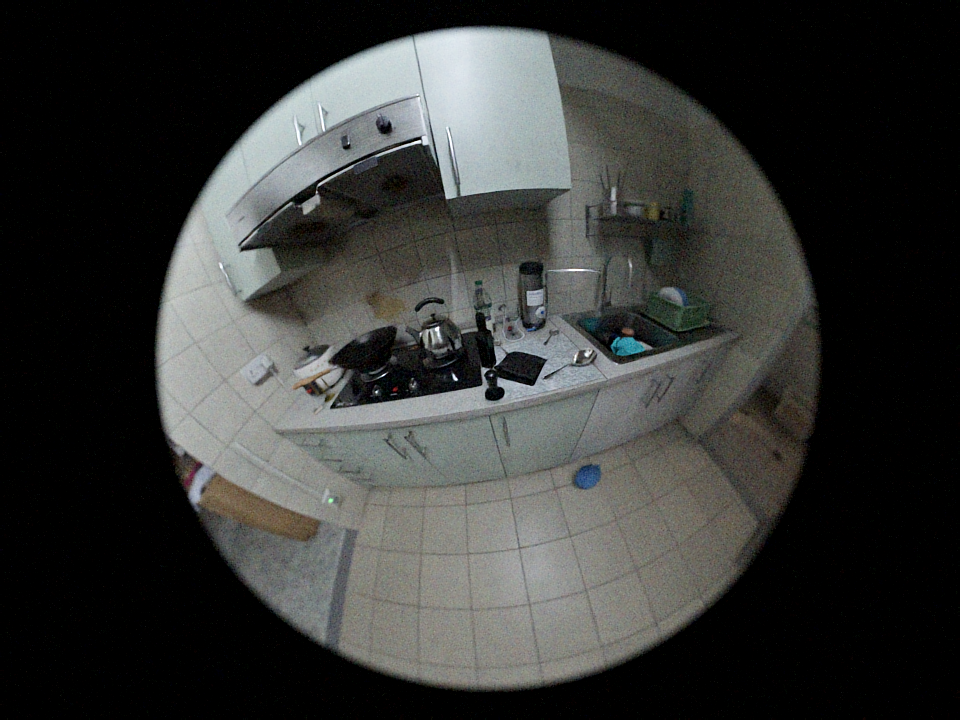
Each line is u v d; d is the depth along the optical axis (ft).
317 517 1.857
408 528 2.674
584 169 1.794
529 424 2.048
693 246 2.194
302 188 0.706
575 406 1.958
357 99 0.545
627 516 2.213
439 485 3.464
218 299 1.009
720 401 2.201
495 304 3.065
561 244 2.528
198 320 0.756
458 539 2.492
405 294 2.761
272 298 1.936
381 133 0.636
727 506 1.418
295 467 1.880
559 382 1.747
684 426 3.170
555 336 2.509
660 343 2.295
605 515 2.367
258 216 0.679
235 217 0.577
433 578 1.894
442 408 1.729
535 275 2.285
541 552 2.128
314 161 0.616
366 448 2.115
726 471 1.905
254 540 1.590
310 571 1.559
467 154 1.078
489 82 0.636
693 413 2.910
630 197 2.007
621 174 1.782
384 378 2.299
